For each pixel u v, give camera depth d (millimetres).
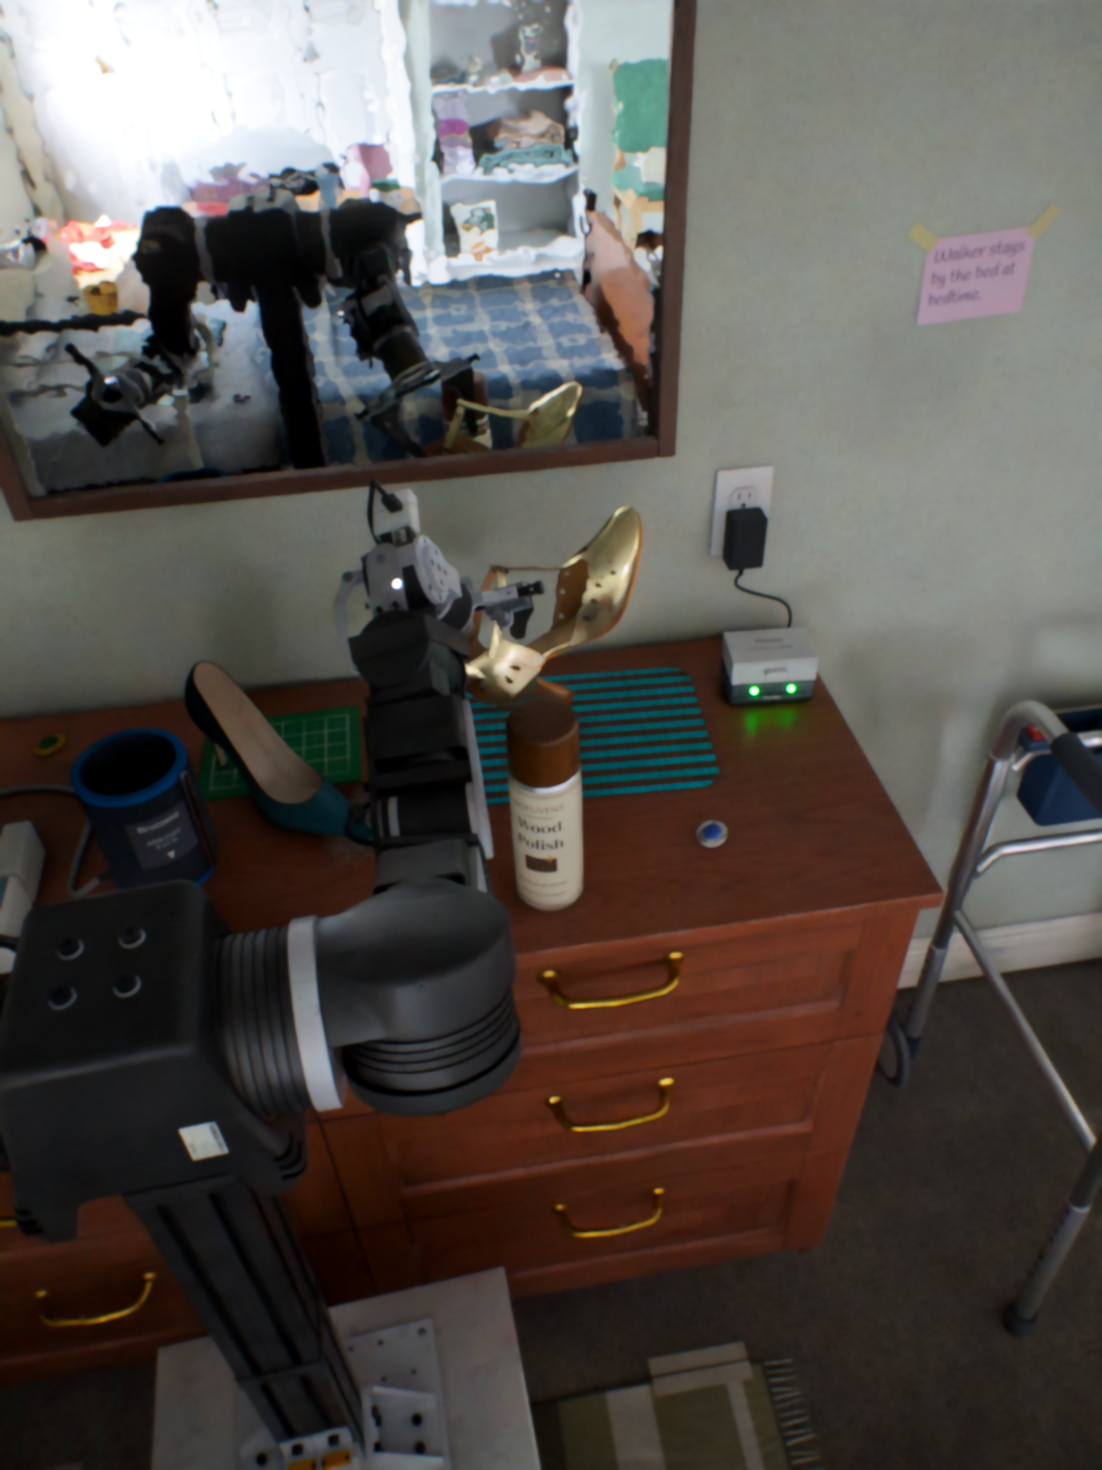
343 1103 569
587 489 1234
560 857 990
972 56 1005
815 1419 1448
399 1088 553
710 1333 1535
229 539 1205
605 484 1234
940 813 1699
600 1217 1403
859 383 1202
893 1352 1508
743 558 1280
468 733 811
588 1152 1289
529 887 1022
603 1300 1574
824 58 987
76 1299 1319
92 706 1320
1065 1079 1825
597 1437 1435
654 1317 1554
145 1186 553
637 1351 1520
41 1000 509
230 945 562
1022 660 1514
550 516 1250
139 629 1261
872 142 1040
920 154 1054
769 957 1082
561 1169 1297
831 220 1082
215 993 534
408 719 796
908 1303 1558
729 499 1266
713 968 1079
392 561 839
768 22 962
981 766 1643
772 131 1020
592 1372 1501
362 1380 1061
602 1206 1373
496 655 1038
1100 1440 1419
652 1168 1328
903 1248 1618
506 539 1260
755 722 1244
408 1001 530
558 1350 1524
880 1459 1410
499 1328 1104
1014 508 1344
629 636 1379
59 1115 501
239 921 1038
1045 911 1917
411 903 589
